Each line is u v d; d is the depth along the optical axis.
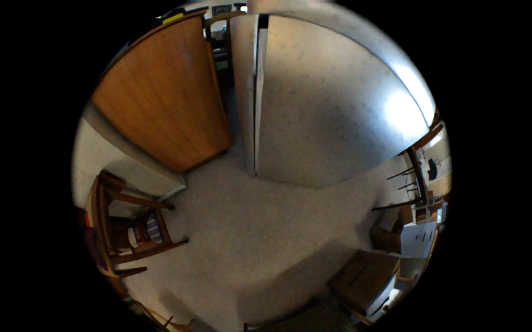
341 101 0.183
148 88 0.187
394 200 0.866
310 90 0.187
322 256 0.687
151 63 0.114
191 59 0.203
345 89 0.151
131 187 0.400
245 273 0.631
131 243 0.379
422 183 0.212
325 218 0.794
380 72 0.067
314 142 0.354
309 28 0.058
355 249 0.692
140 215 0.485
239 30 0.080
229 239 0.716
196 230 0.714
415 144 0.244
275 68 0.156
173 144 0.503
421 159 0.218
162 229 0.482
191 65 0.226
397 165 1.084
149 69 0.128
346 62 0.095
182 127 0.456
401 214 0.543
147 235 0.455
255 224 0.763
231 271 0.629
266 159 0.548
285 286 0.596
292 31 0.073
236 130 1.014
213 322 0.352
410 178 1.048
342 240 0.729
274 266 0.661
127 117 0.196
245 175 0.877
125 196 0.285
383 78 0.073
